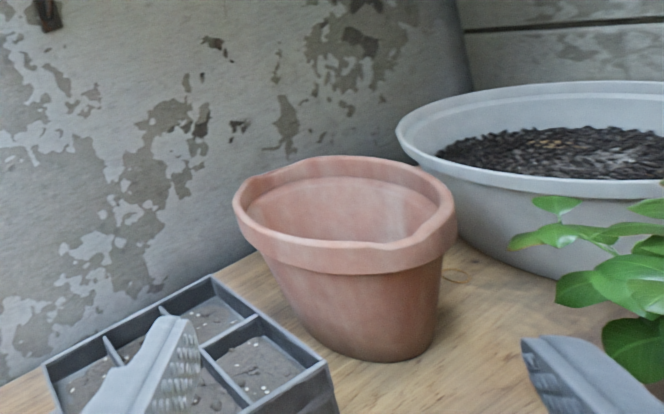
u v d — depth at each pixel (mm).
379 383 316
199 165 490
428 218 331
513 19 531
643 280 198
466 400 288
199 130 489
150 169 474
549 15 500
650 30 434
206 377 325
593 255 321
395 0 556
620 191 290
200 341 359
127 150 467
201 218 493
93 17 451
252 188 422
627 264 217
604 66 473
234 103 499
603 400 74
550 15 499
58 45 443
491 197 355
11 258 438
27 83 436
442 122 478
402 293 302
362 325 320
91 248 460
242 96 502
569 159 385
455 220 301
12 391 419
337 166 412
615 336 239
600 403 73
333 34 532
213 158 495
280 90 515
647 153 354
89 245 459
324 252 303
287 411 280
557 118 440
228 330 340
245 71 502
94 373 362
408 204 357
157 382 104
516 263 368
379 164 382
